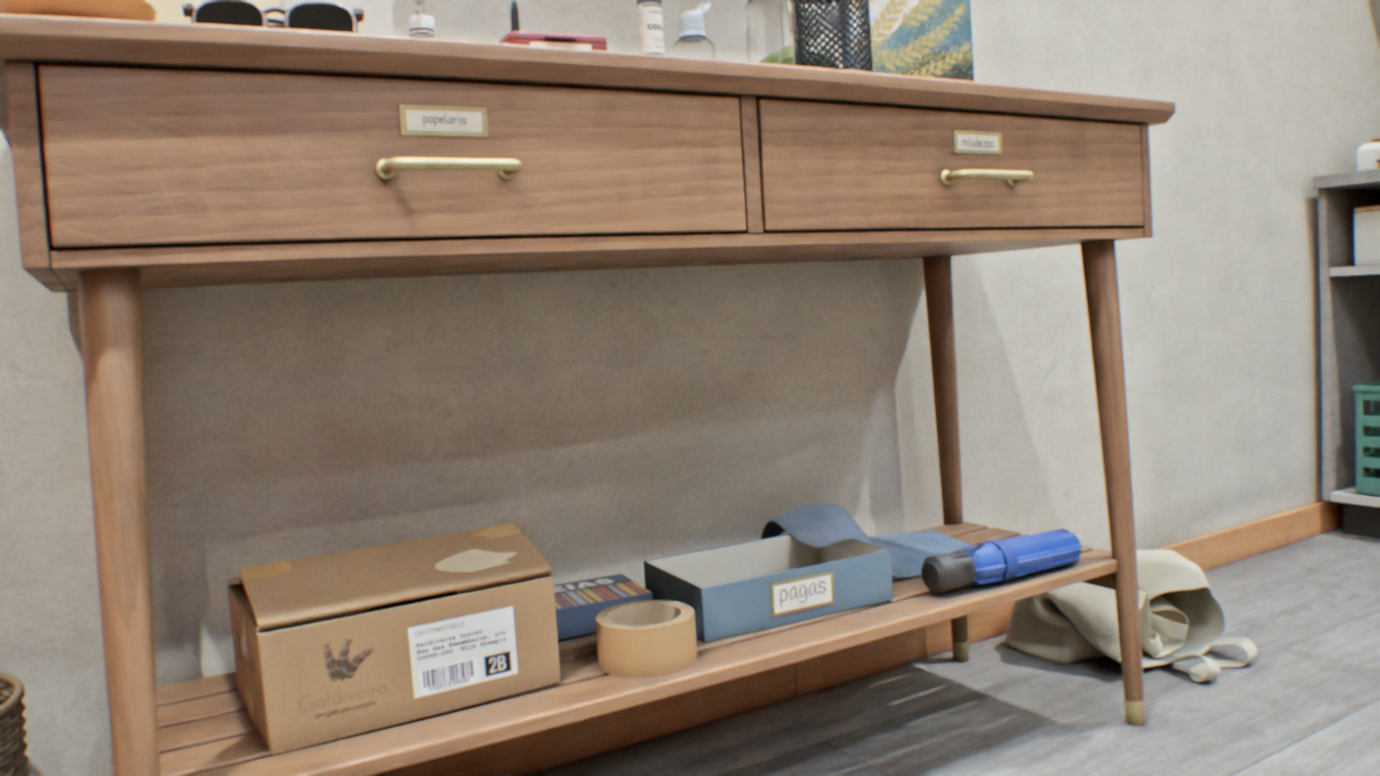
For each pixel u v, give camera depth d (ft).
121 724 2.406
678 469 4.586
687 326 4.585
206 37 2.332
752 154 3.182
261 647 2.764
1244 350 6.729
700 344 4.621
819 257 4.356
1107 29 5.938
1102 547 6.059
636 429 4.475
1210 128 6.469
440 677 3.034
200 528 3.612
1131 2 6.042
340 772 2.708
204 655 3.630
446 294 4.034
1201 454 6.524
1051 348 5.774
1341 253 7.093
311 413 3.793
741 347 4.731
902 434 5.237
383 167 2.573
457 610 3.058
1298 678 4.680
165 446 3.546
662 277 4.513
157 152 2.351
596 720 4.381
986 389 5.526
